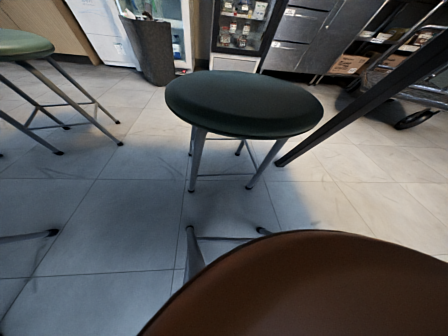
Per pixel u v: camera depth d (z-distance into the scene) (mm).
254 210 532
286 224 507
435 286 71
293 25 1174
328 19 1143
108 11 1103
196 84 240
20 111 818
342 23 1168
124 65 1493
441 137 1108
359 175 720
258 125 175
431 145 1005
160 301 344
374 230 523
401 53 1767
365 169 756
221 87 243
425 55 242
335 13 1110
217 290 67
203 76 273
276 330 56
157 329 61
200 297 66
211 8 1361
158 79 1194
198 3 1328
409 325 61
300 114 196
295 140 883
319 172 707
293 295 64
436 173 791
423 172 786
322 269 72
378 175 733
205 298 65
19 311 313
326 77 2041
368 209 584
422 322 62
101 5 1072
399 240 506
